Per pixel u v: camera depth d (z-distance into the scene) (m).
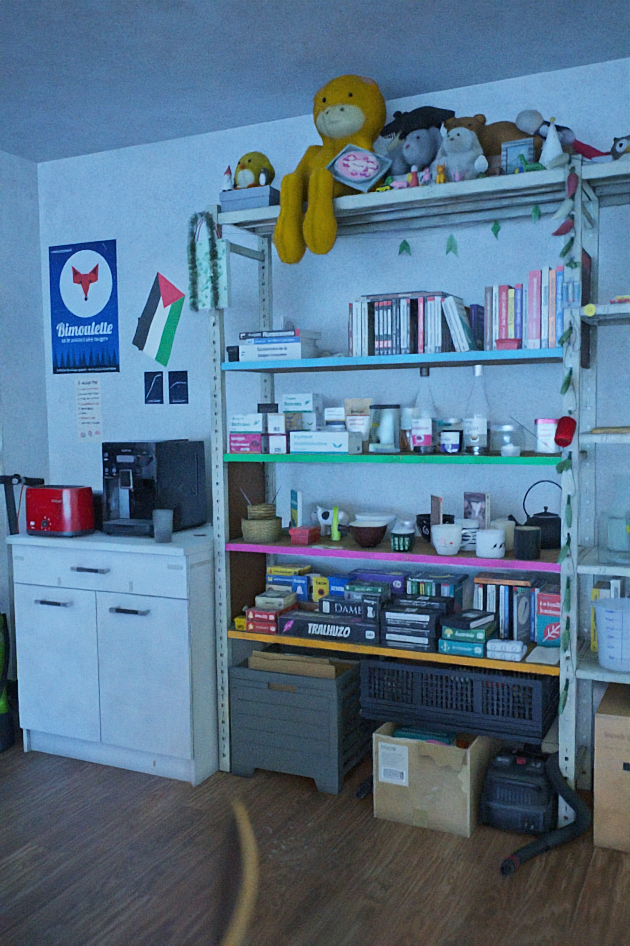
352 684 3.078
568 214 2.495
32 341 4.066
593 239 2.822
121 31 2.679
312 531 3.040
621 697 2.711
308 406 3.164
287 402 3.209
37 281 4.086
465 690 2.750
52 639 3.267
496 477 3.249
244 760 3.122
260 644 3.466
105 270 3.947
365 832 2.710
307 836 2.690
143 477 3.211
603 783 2.581
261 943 2.151
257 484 3.372
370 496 3.476
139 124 3.542
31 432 4.074
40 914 2.290
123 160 3.857
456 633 2.775
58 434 4.148
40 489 3.258
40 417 4.125
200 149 3.682
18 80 3.059
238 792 3.009
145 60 2.902
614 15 2.619
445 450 2.771
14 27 2.641
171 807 2.902
